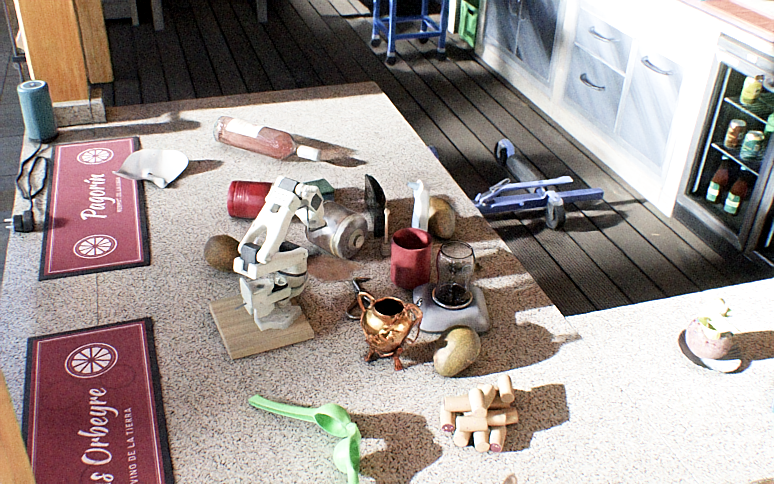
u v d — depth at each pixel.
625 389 1.341
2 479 0.573
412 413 1.287
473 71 5.079
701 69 3.239
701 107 3.259
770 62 2.871
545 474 1.185
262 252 1.320
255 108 2.303
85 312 1.495
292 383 1.341
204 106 2.310
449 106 4.605
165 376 1.351
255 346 1.395
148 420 1.260
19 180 1.921
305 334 1.427
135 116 2.244
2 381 0.618
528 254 3.314
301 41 5.512
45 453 1.200
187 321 1.477
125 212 1.794
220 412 1.282
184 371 1.362
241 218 1.788
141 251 1.663
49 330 1.449
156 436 1.232
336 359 1.394
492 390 1.275
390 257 1.665
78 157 2.018
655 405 1.310
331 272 1.615
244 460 1.199
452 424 1.241
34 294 1.539
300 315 1.469
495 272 1.625
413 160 2.041
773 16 3.126
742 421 1.283
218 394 1.317
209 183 1.922
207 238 1.716
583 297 3.069
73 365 1.365
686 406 1.310
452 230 1.709
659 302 1.548
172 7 6.130
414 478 1.175
